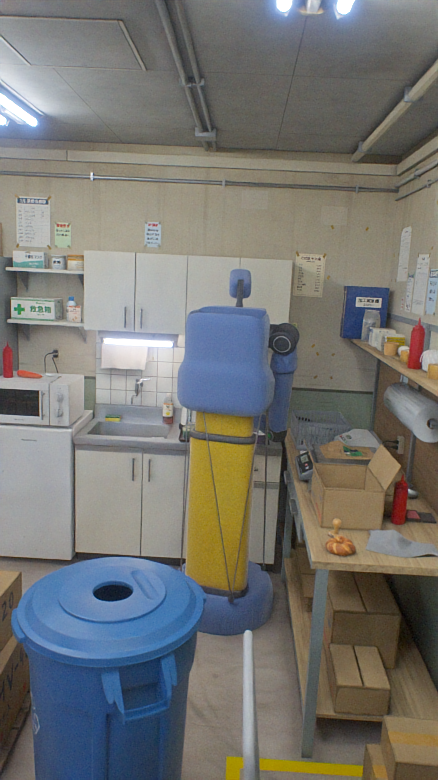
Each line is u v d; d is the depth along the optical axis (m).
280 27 1.783
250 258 3.373
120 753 1.741
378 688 2.209
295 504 2.734
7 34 1.937
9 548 3.534
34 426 3.446
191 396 2.759
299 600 3.002
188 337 2.737
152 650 1.672
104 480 3.465
